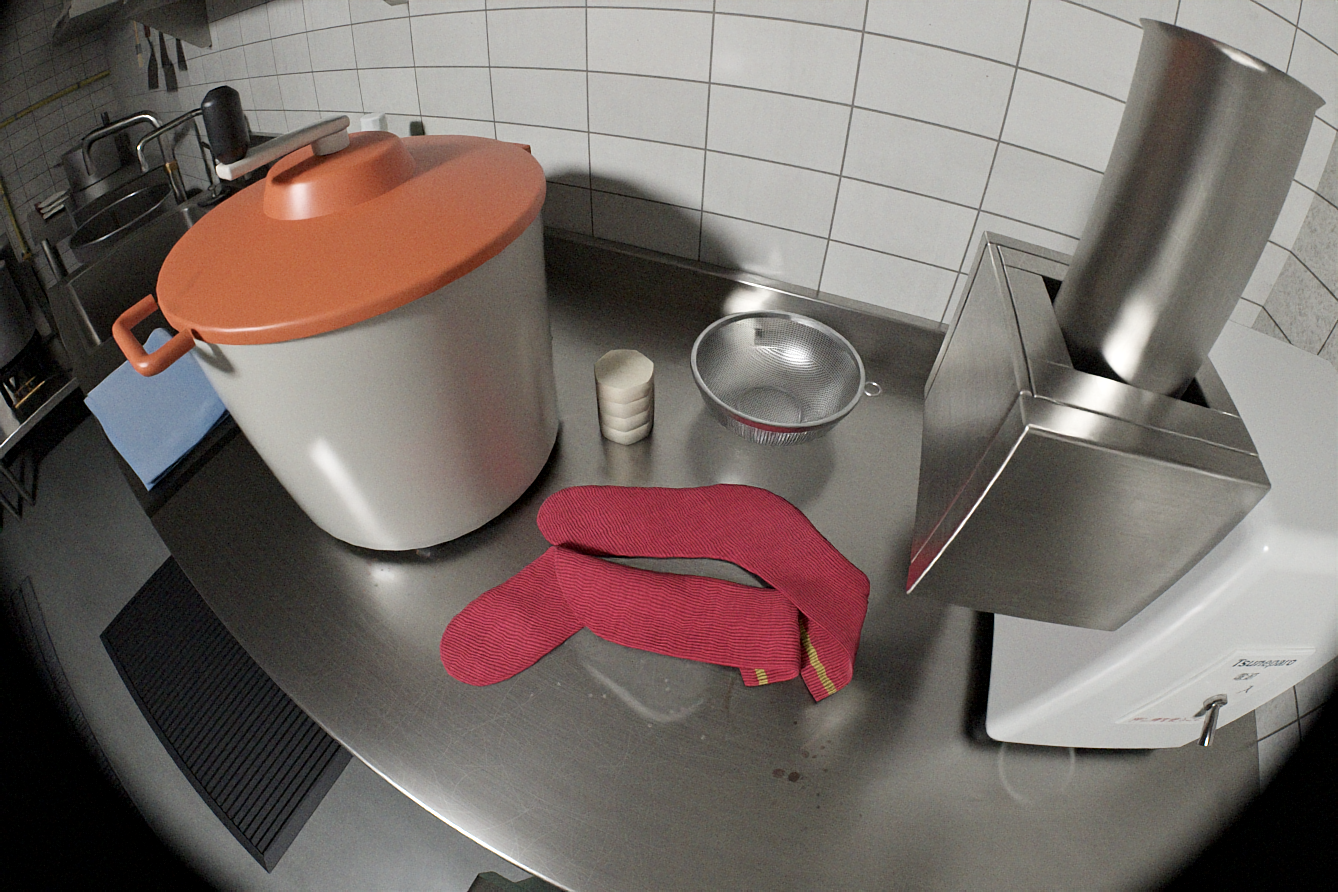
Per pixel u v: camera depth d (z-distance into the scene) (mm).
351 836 558
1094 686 170
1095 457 132
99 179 1194
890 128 478
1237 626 116
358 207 285
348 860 510
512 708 276
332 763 676
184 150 1127
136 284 822
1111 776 199
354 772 682
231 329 205
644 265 652
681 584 358
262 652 262
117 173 1102
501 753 248
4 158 828
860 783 239
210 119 208
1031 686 219
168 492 355
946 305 551
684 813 227
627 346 598
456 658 297
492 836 200
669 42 513
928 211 506
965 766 237
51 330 1193
